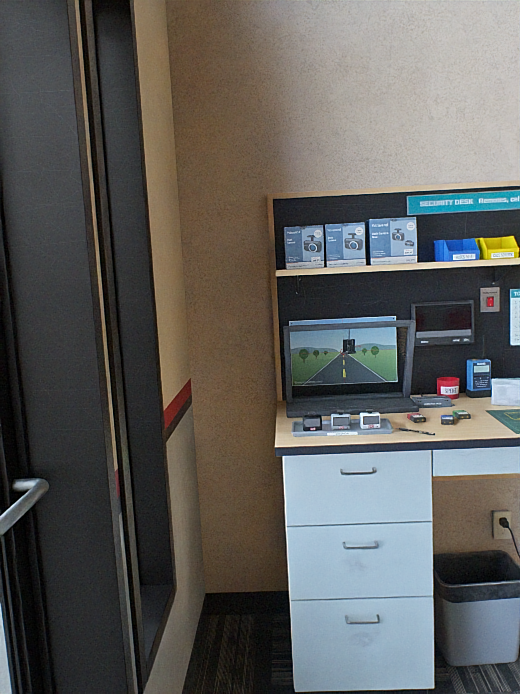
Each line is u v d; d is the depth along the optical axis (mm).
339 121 2255
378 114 2247
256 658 2241
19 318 1200
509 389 2095
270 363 2385
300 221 2275
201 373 2400
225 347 2383
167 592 1786
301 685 1924
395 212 2258
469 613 2092
